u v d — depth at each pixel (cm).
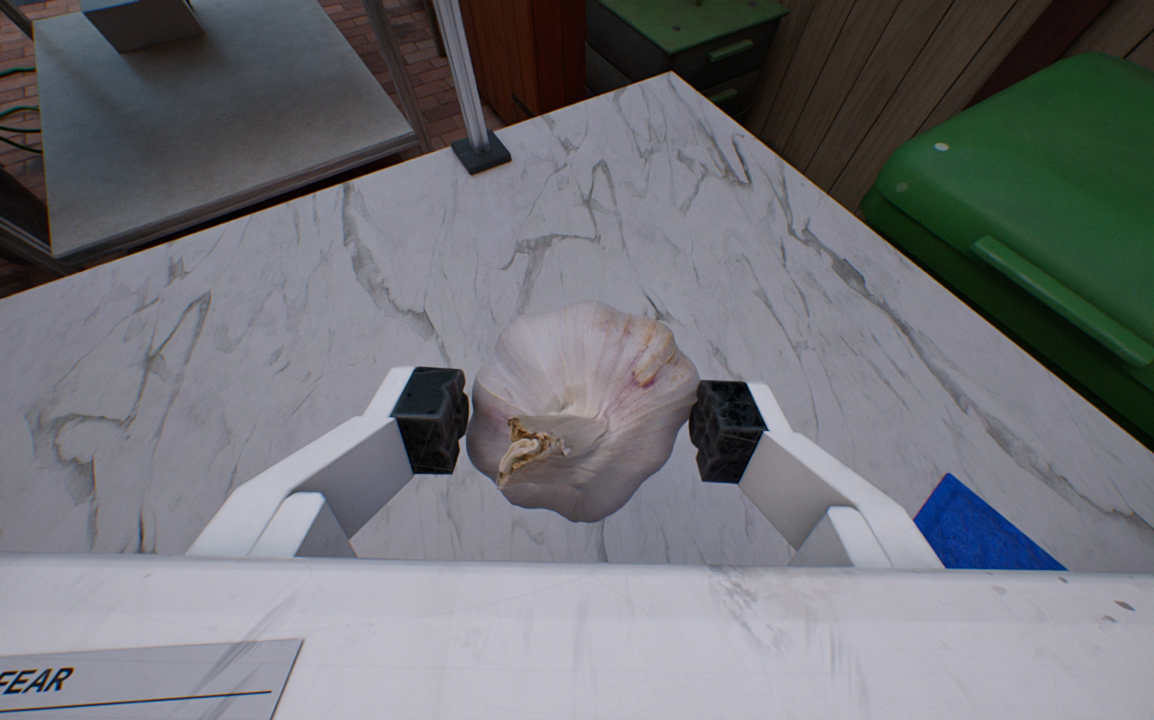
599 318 9.3
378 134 147.7
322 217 48.8
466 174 53.0
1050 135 48.7
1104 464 36.7
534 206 50.6
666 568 5.0
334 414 37.2
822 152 125.2
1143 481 36.1
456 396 8.9
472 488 34.4
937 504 34.3
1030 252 43.5
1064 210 43.4
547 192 51.8
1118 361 41.6
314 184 168.1
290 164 138.9
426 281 44.6
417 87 202.8
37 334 40.4
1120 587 5.2
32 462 34.5
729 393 8.9
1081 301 41.4
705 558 32.3
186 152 140.5
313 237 47.3
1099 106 51.9
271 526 5.7
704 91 113.6
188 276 44.2
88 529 32.2
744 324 43.0
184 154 140.0
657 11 105.7
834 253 48.1
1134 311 39.5
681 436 37.0
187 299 42.8
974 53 87.3
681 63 101.9
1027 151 47.1
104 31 162.6
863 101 109.3
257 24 182.6
